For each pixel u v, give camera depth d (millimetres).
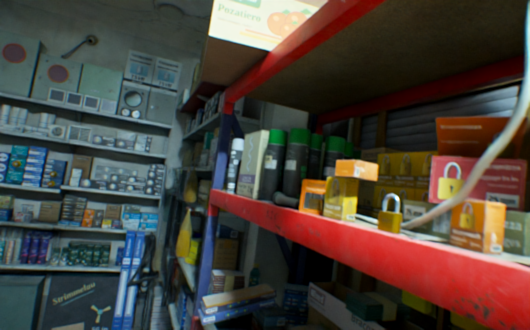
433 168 499
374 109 1326
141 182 3202
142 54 3305
